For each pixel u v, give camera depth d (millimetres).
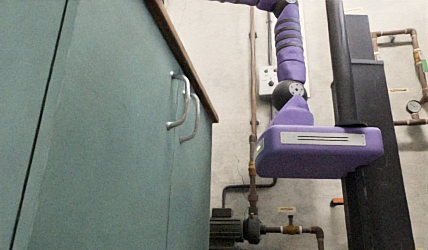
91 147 445
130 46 576
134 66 588
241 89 1876
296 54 1119
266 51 1931
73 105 411
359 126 894
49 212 360
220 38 2024
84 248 419
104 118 481
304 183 1630
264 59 1915
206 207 1064
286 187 1640
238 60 1946
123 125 537
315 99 1771
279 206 1615
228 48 1988
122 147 530
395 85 1715
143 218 595
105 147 480
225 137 1793
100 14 483
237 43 1988
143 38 633
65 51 408
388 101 1016
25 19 440
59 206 376
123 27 553
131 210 550
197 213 954
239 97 1861
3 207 347
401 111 1663
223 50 1990
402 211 901
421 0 1856
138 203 578
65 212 386
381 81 1040
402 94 1692
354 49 1096
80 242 411
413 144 1597
